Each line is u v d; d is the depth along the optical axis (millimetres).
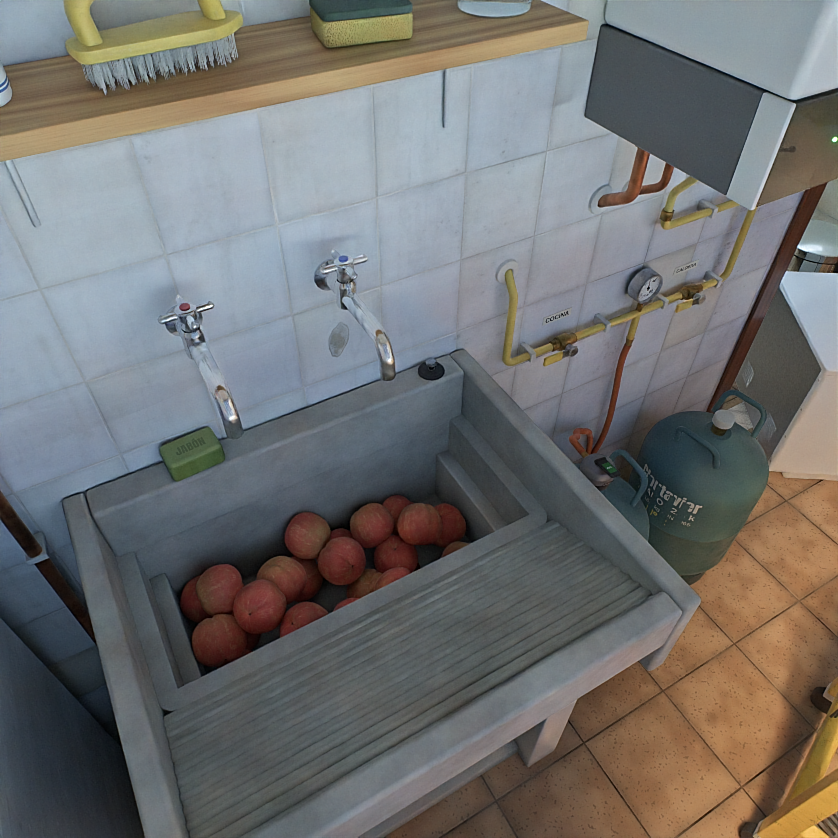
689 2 819
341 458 1189
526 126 1004
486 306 1217
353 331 1094
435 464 1355
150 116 582
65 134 558
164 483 1030
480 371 1206
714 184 881
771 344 2122
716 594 1854
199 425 1060
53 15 641
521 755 1551
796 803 1247
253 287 946
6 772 810
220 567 1107
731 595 1851
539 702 808
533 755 1488
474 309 1206
